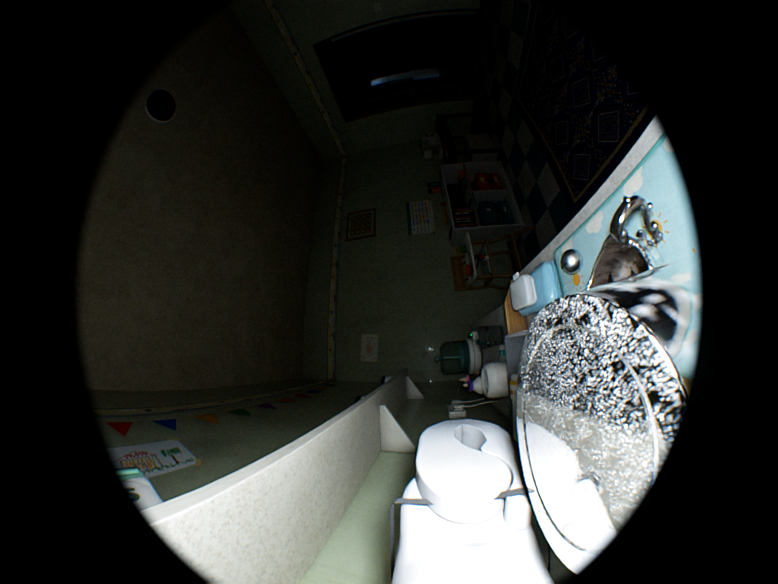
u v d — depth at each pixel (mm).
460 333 2035
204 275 1162
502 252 2003
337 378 2226
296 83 1812
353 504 310
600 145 610
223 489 100
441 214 2419
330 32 1288
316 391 1497
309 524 183
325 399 1273
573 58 495
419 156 2753
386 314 2276
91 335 346
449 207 2005
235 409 806
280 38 1217
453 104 2214
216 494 91
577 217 274
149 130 553
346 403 1191
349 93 3898
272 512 137
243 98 1304
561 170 1026
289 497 168
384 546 204
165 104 560
